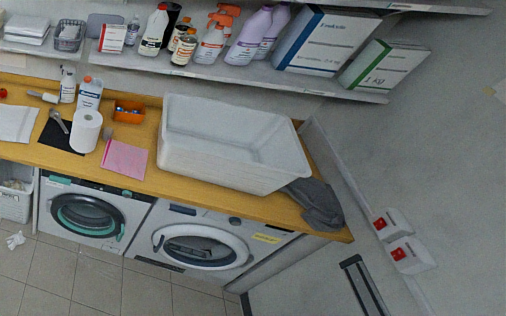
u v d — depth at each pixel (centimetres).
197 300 180.5
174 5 136.5
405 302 96.4
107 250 201.5
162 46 142.4
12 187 220.5
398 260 96.8
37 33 147.8
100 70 176.2
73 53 144.9
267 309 156.6
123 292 185.6
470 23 93.8
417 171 100.3
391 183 107.8
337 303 119.1
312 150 147.4
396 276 100.4
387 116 114.0
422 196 97.5
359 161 121.7
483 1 91.6
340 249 122.4
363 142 121.6
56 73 188.2
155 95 175.2
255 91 154.2
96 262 199.4
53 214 183.1
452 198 89.7
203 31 143.0
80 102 167.6
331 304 121.6
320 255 131.2
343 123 132.8
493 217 80.3
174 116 158.8
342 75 118.6
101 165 148.4
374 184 113.8
